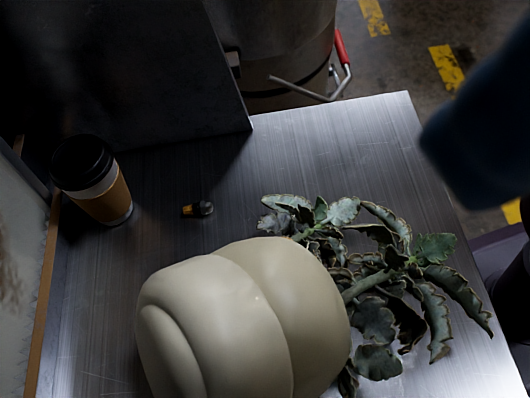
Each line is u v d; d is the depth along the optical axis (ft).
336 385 1.406
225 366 0.949
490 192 0.477
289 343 1.040
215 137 1.973
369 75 6.123
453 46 6.227
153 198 1.844
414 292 1.360
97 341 1.562
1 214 1.495
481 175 0.466
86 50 1.549
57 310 1.602
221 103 1.817
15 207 1.550
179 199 1.827
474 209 0.509
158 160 1.942
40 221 1.704
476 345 1.421
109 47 1.550
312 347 1.072
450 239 1.428
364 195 1.742
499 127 0.417
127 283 1.662
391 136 1.871
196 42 1.571
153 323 1.109
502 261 3.918
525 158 0.414
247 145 1.930
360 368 1.277
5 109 1.722
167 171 1.906
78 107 1.753
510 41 0.390
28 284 1.579
